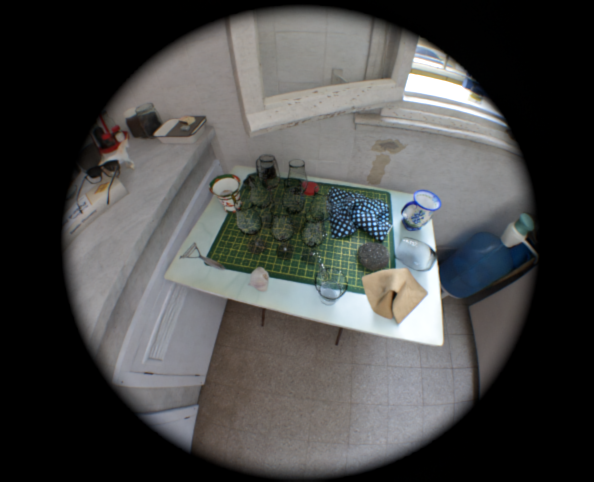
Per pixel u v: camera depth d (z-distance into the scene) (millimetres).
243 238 697
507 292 907
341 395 1050
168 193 599
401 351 1166
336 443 921
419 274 625
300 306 574
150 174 643
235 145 872
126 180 631
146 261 587
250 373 1111
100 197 526
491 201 934
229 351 1174
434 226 1156
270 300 583
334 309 569
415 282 597
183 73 630
